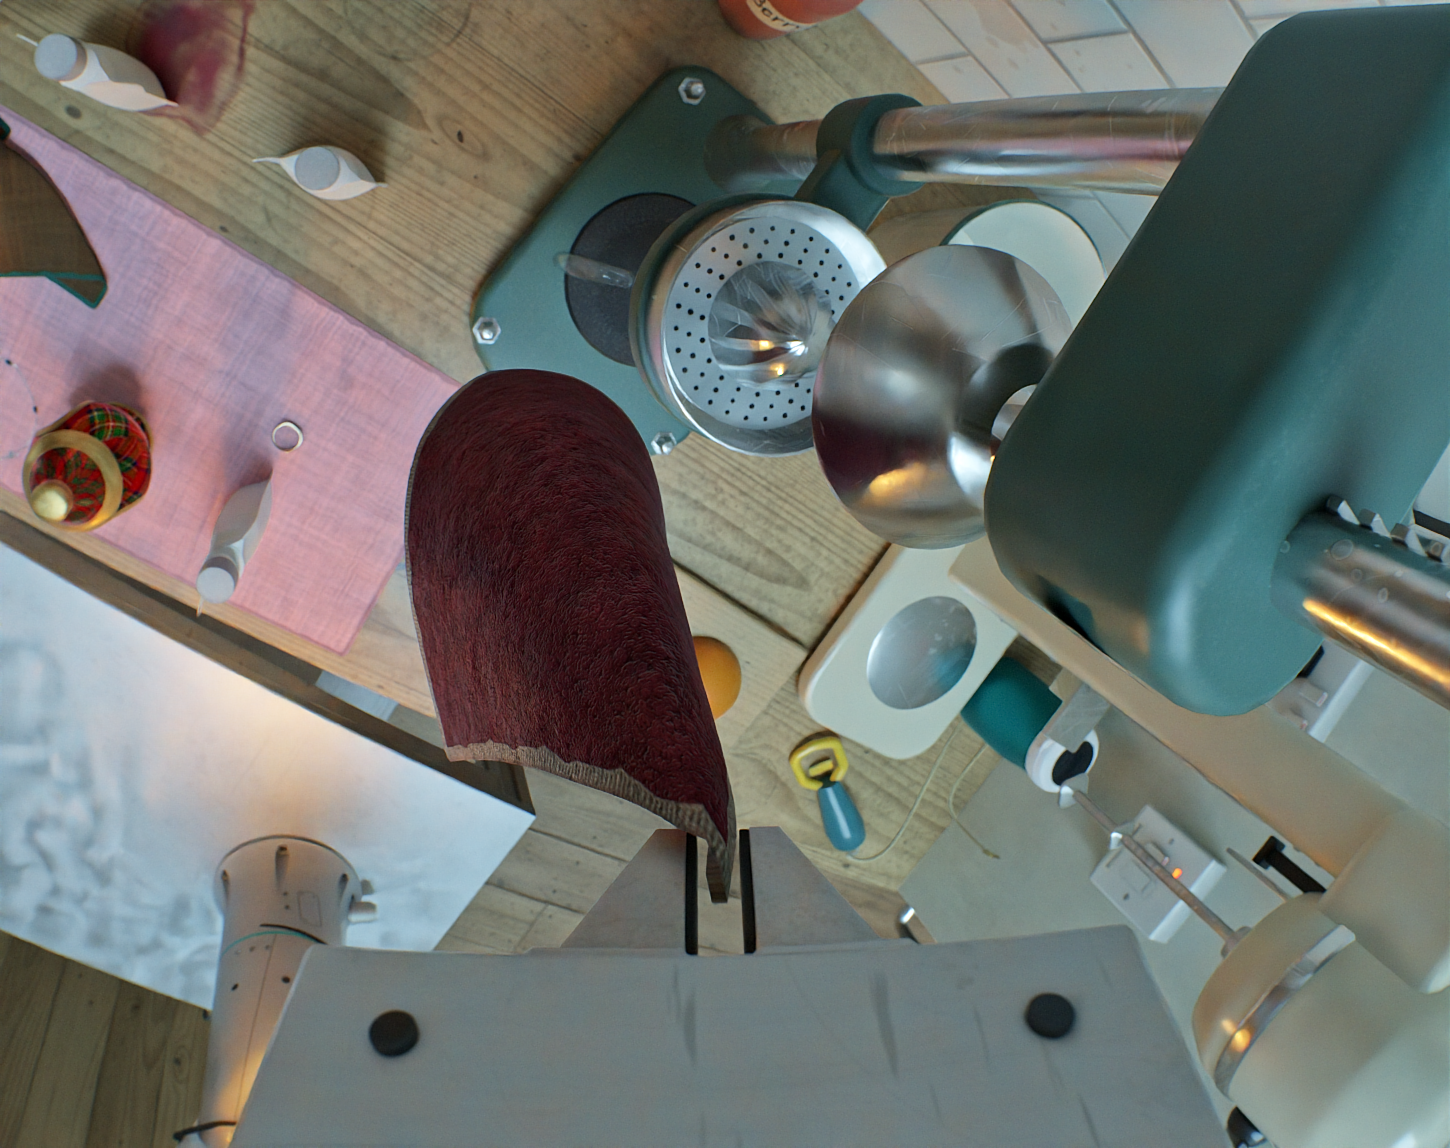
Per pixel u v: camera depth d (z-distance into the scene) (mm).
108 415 439
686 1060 94
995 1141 83
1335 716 635
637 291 376
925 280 233
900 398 230
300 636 593
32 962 1136
